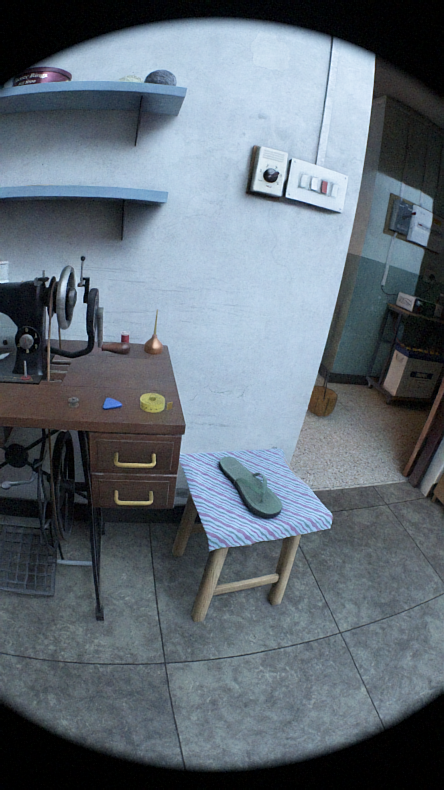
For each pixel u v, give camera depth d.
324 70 0.732
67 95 0.574
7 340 0.889
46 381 0.715
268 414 1.262
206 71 0.703
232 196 0.901
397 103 2.000
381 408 2.797
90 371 0.794
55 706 0.632
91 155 0.770
